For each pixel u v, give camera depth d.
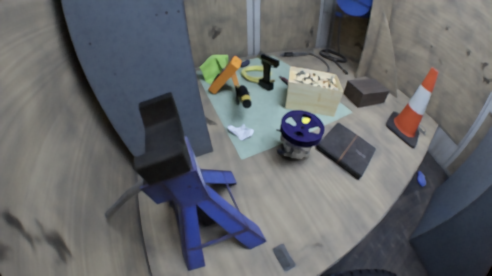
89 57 0.257
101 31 0.239
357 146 0.597
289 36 1.380
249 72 1.109
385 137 0.660
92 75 0.286
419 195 0.633
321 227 0.426
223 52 1.255
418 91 0.526
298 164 0.595
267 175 0.570
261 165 0.600
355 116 0.774
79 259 0.135
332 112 0.756
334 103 0.719
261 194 0.521
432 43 0.570
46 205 0.120
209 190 0.320
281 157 0.620
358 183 0.515
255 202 0.502
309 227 0.431
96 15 0.210
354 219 0.425
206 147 0.620
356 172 0.519
